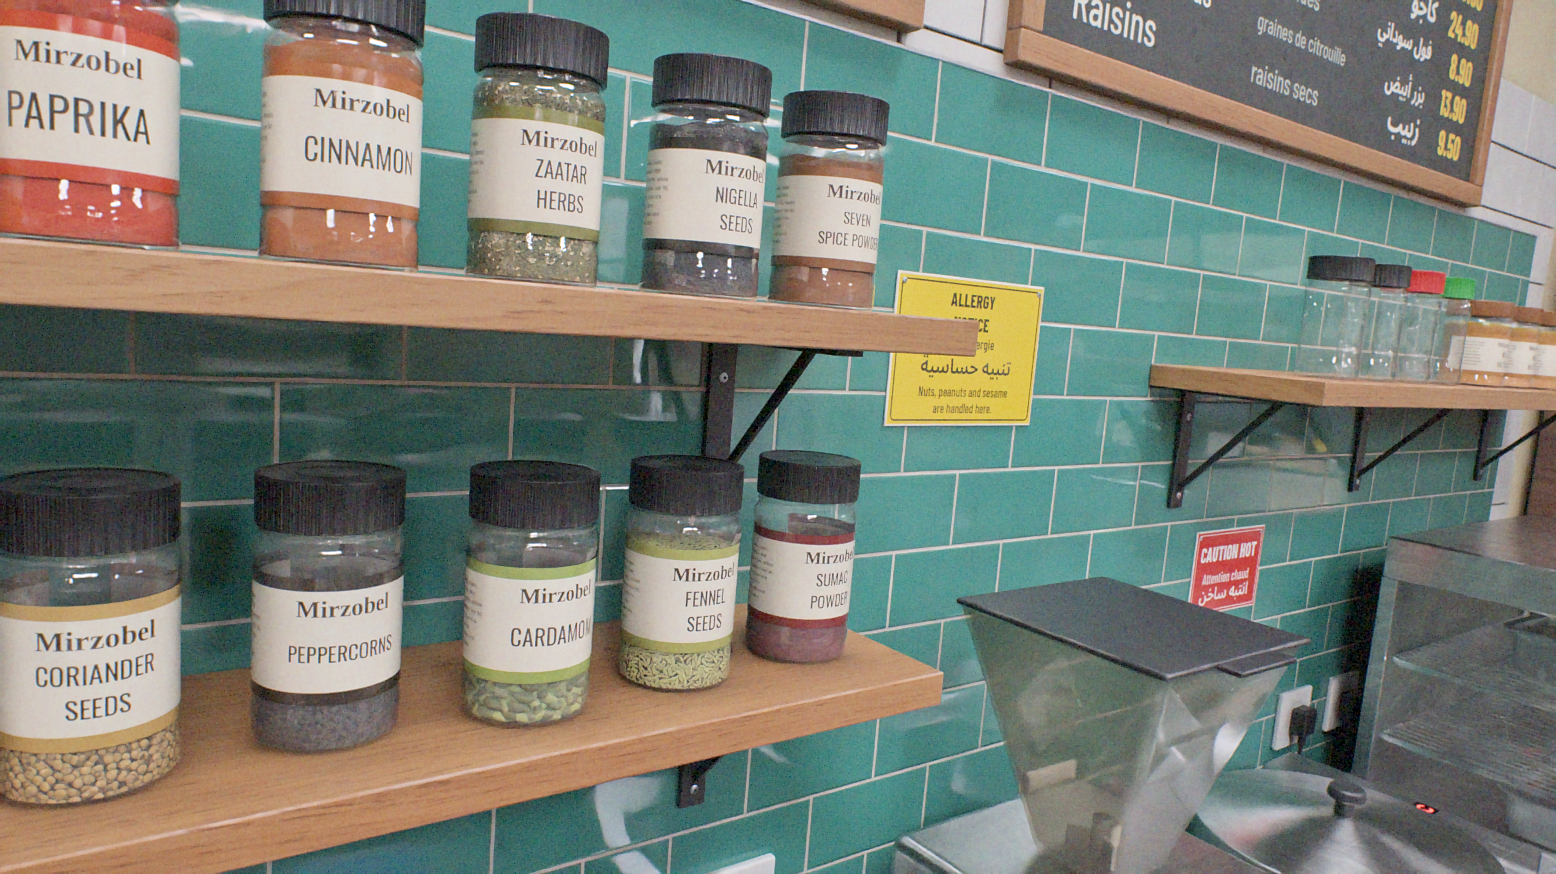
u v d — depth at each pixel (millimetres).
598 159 585
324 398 645
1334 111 1310
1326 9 1263
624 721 604
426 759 536
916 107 900
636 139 746
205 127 585
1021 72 973
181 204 584
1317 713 1554
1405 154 1442
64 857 425
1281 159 1263
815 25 824
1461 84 1514
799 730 659
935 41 903
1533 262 1802
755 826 913
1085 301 1079
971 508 1021
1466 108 1536
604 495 773
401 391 673
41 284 392
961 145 939
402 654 683
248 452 624
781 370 855
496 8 672
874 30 862
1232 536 1323
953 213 946
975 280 973
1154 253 1138
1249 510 1344
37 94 427
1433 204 1530
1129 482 1175
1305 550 1453
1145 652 761
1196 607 903
